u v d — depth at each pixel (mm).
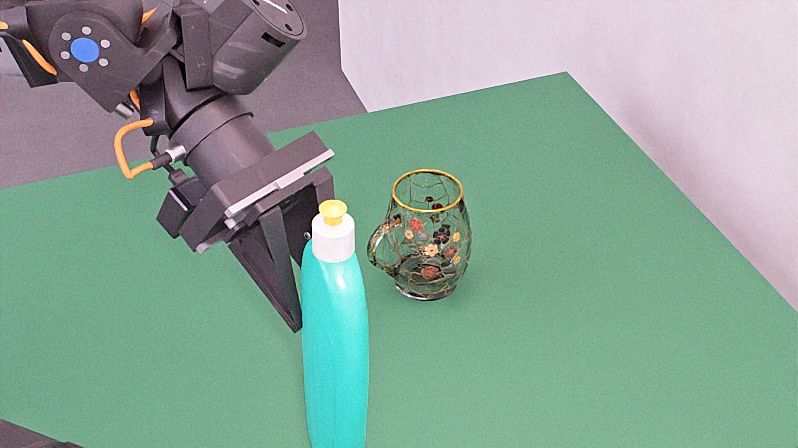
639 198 1260
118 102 700
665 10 1396
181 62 717
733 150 1318
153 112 716
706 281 1145
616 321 1098
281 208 747
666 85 1435
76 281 1152
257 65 700
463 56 2157
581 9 1621
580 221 1227
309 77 3145
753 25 1224
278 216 701
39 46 676
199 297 1130
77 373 1046
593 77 1633
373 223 1227
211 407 1010
